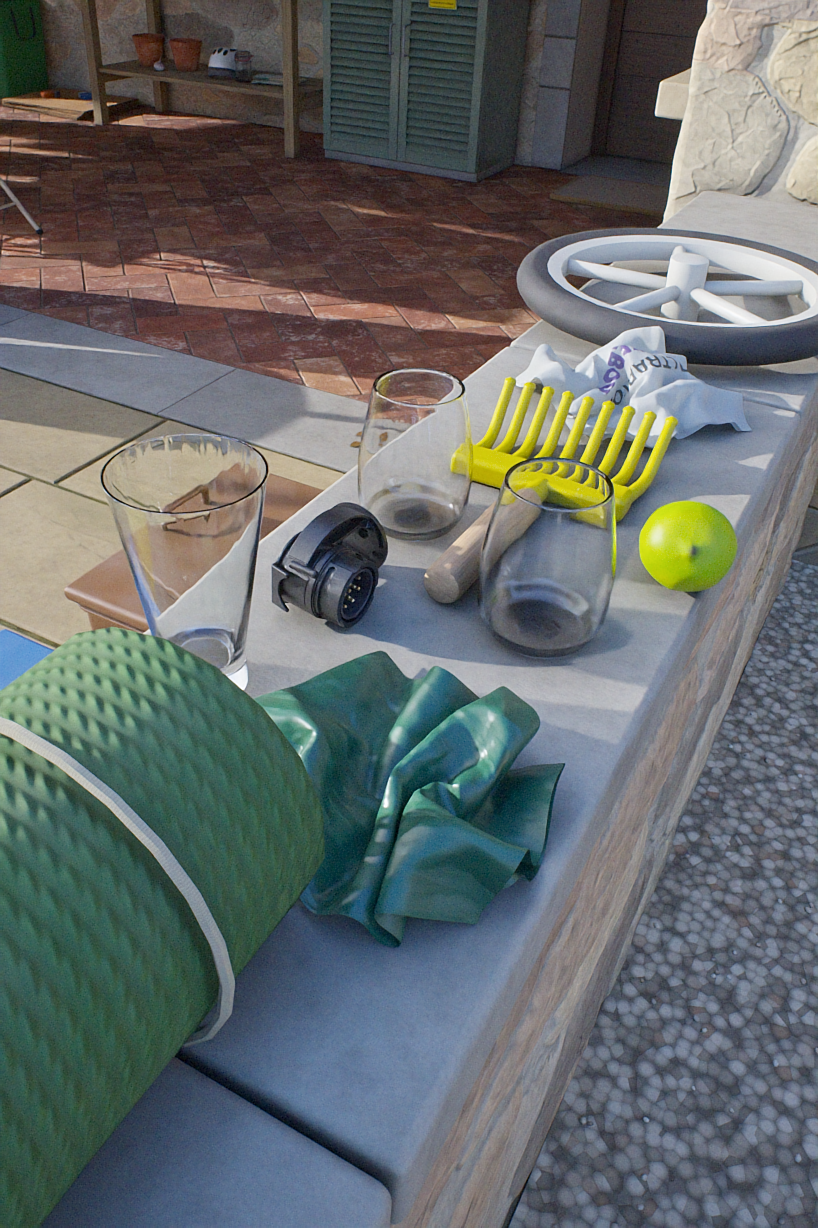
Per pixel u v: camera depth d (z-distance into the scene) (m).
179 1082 0.429
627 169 5.062
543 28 4.732
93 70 5.381
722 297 1.273
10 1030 0.319
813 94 1.597
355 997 0.464
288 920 0.497
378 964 0.478
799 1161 1.140
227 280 3.526
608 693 0.644
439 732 0.549
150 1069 0.371
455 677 0.588
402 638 0.683
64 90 6.080
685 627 0.706
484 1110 0.677
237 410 2.682
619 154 5.270
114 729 0.395
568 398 0.896
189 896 0.365
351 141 4.955
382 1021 0.455
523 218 4.291
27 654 1.138
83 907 0.347
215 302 3.343
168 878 0.372
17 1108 0.315
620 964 1.321
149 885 0.366
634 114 5.141
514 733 0.544
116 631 0.446
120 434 2.550
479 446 0.866
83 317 3.194
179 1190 0.394
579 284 3.613
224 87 5.070
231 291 3.434
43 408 2.655
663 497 0.852
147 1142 0.408
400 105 4.745
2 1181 0.310
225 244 3.860
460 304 3.403
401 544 0.779
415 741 0.572
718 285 1.183
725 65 1.633
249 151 5.144
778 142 1.652
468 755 0.550
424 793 0.523
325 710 0.595
